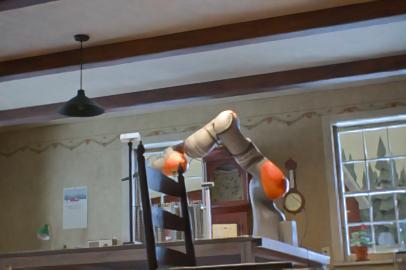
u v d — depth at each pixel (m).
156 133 7.477
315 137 6.909
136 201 7.516
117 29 5.272
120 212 7.395
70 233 7.524
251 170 3.742
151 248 2.286
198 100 6.699
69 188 7.652
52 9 4.881
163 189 2.623
